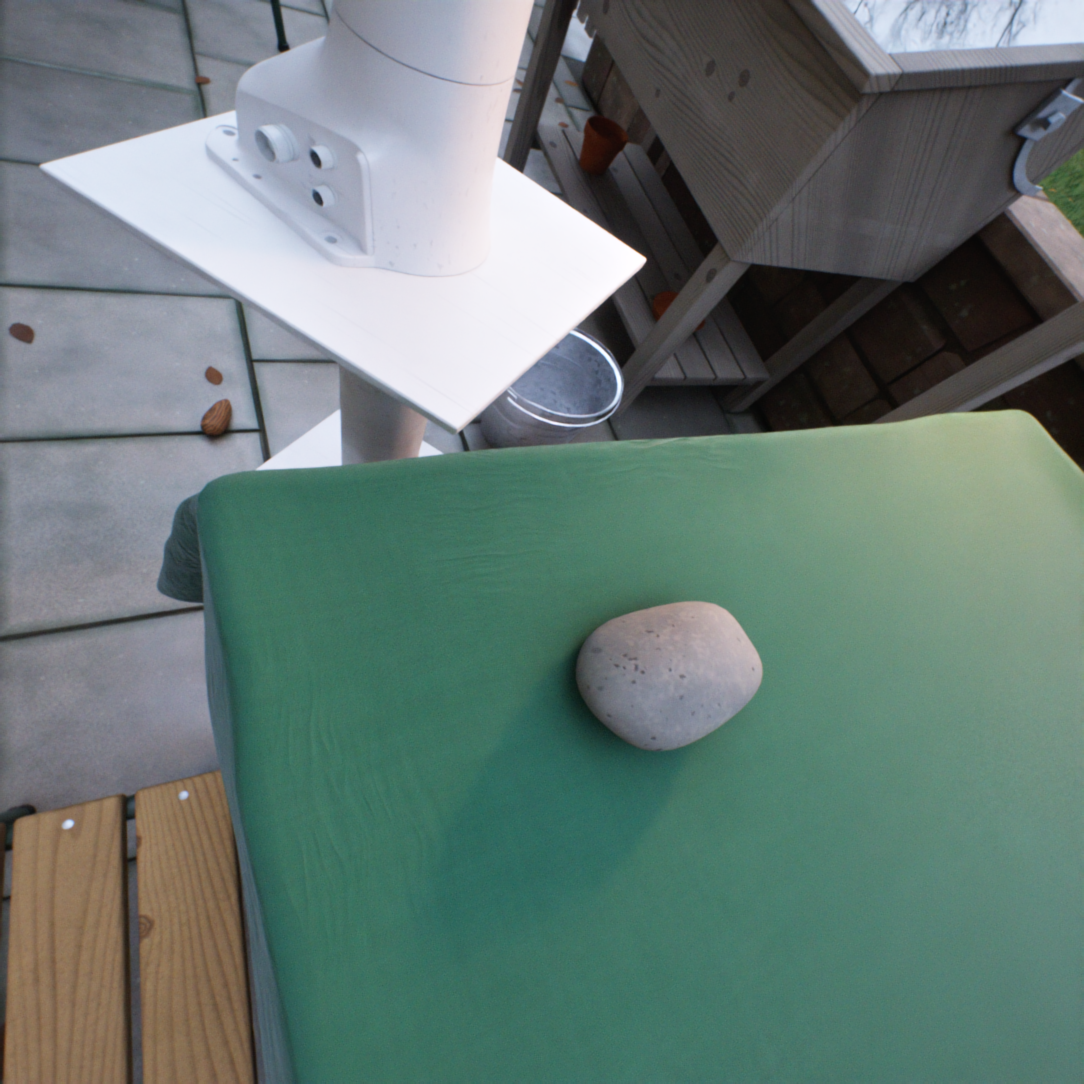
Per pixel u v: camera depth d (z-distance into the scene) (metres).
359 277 0.404
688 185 0.957
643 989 0.240
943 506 0.476
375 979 0.207
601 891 0.251
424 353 0.395
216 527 0.250
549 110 1.931
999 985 0.300
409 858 0.230
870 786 0.326
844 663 0.360
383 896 0.220
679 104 0.941
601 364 1.141
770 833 0.292
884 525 0.437
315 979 0.198
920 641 0.394
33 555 0.839
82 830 0.408
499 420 1.112
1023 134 0.784
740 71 0.820
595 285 0.497
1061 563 0.503
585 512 0.338
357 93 0.324
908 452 0.487
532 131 1.514
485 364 0.411
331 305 0.385
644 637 0.272
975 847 0.334
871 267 1.027
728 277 0.960
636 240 1.460
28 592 0.817
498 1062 0.212
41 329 0.989
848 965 0.276
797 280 1.405
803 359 1.352
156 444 0.973
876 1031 0.267
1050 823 0.363
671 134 0.971
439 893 0.229
